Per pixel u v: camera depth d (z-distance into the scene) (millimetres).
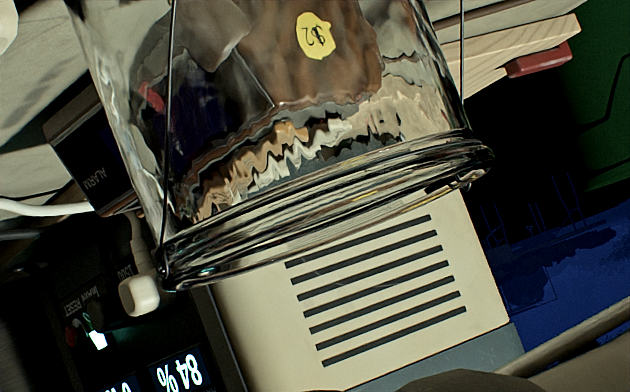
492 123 8427
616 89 3006
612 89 3029
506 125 8844
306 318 851
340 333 860
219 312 848
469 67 938
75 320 1034
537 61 976
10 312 1253
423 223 914
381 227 897
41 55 576
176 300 887
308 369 842
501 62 969
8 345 1246
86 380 1059
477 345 907
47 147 759
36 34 544
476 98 7020
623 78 2991
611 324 115
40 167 806
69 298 1038
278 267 851
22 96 630
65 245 1056
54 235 985
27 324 1256
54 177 852
